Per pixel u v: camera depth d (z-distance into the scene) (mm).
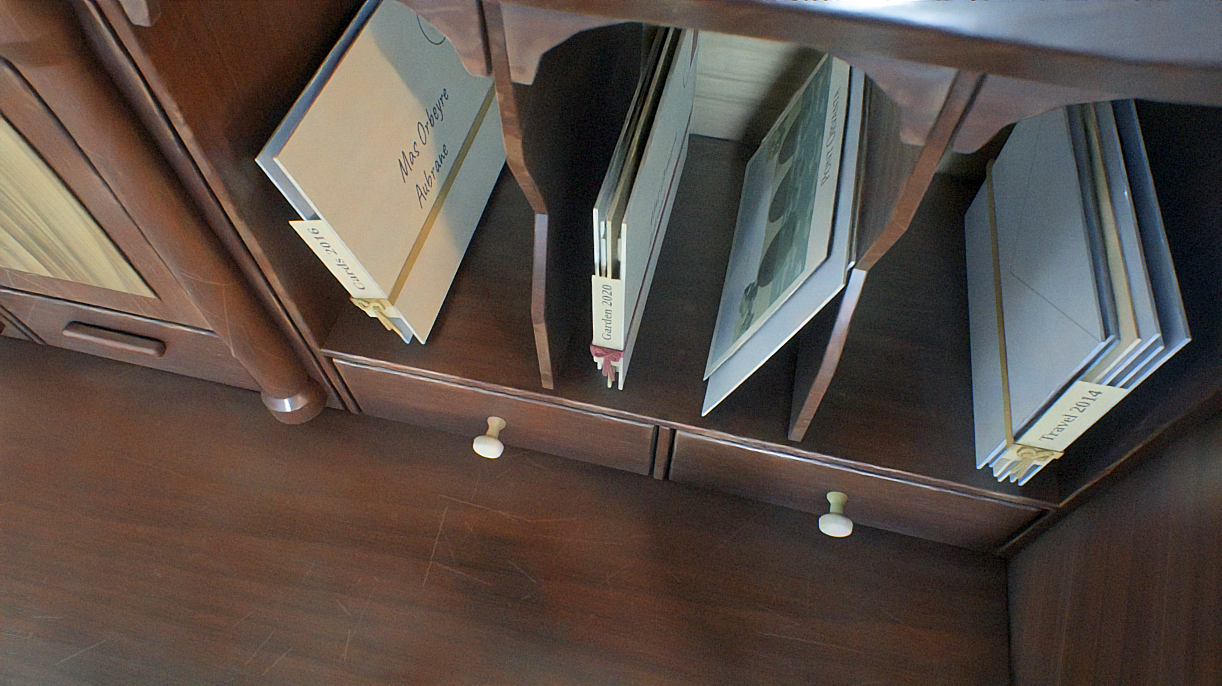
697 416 343
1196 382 246
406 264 342
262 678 347
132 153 249
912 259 393
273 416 420
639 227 291
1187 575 245
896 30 124
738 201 415
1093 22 115
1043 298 294
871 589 369
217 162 266
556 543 381
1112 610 281
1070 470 317
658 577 372
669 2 131
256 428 416
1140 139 276
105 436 413
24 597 367
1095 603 292
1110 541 291
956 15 119
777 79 401
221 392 428
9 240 339
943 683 347
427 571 374
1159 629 253
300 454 408
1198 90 129
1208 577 236
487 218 408
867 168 271
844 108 307
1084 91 167
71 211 305
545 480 399
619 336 312
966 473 329
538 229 279
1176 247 272
